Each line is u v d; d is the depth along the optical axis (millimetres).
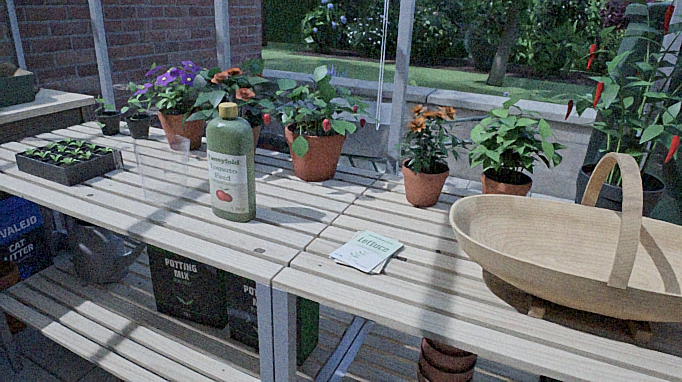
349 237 854
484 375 1133
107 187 1025
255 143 1194
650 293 526
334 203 997
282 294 715
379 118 1172
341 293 686
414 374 1130
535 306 638
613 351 582
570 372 545
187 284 1217
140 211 917
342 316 1335
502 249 756
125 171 1145
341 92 1119
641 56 856
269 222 906
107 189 1017
